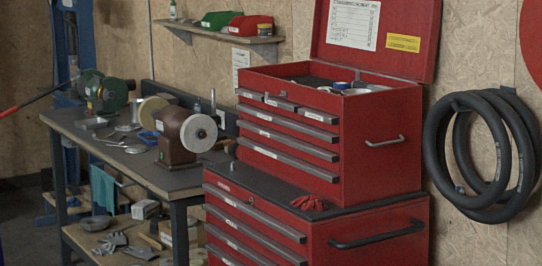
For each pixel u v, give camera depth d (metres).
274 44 3.509
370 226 2.589
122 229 4.522
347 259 2.566
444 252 2.783
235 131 3.835
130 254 4.158
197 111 3.711
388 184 2.635
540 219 2.400
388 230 2.631
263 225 2.728
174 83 4.506
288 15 3.411
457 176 2.674
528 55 2.109
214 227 3.045
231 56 3.893
